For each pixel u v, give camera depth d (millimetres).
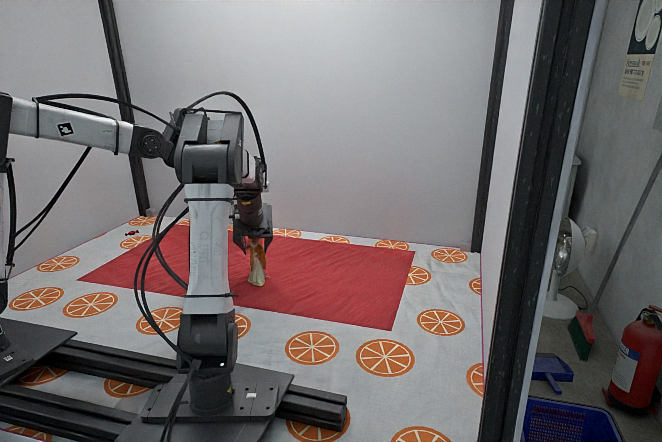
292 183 1436
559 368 2186
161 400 688
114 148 819
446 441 679
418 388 784
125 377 800
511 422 433
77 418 680
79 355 820
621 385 1879
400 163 1307
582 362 2233
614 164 2630
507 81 990
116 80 1461
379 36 1201
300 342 911
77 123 777
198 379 646
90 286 1145
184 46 1379
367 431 697
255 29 1294
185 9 1336
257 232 1051
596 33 303
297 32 1262
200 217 654
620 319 2338
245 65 1342
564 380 2101
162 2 1350
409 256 1288
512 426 434
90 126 790
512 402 424
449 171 1274
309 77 1297
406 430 699
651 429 1850
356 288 1115
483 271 1116
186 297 646
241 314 1012
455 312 1011
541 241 363
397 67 1216
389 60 1215
